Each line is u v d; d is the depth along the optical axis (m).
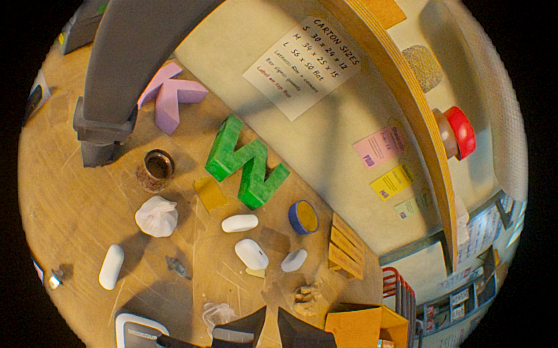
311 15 0.346
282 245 0.432
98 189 0.208
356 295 0.553
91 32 0.204
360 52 0.380
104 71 0.075
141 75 0.093
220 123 0.467
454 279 1.021
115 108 0.118
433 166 0.334
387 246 0.800
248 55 0.439
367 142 0.521
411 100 0.228
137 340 0.114
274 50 0.420
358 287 0.583
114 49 0.063
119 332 0.105
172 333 0.186
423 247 0.682
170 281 0.233
